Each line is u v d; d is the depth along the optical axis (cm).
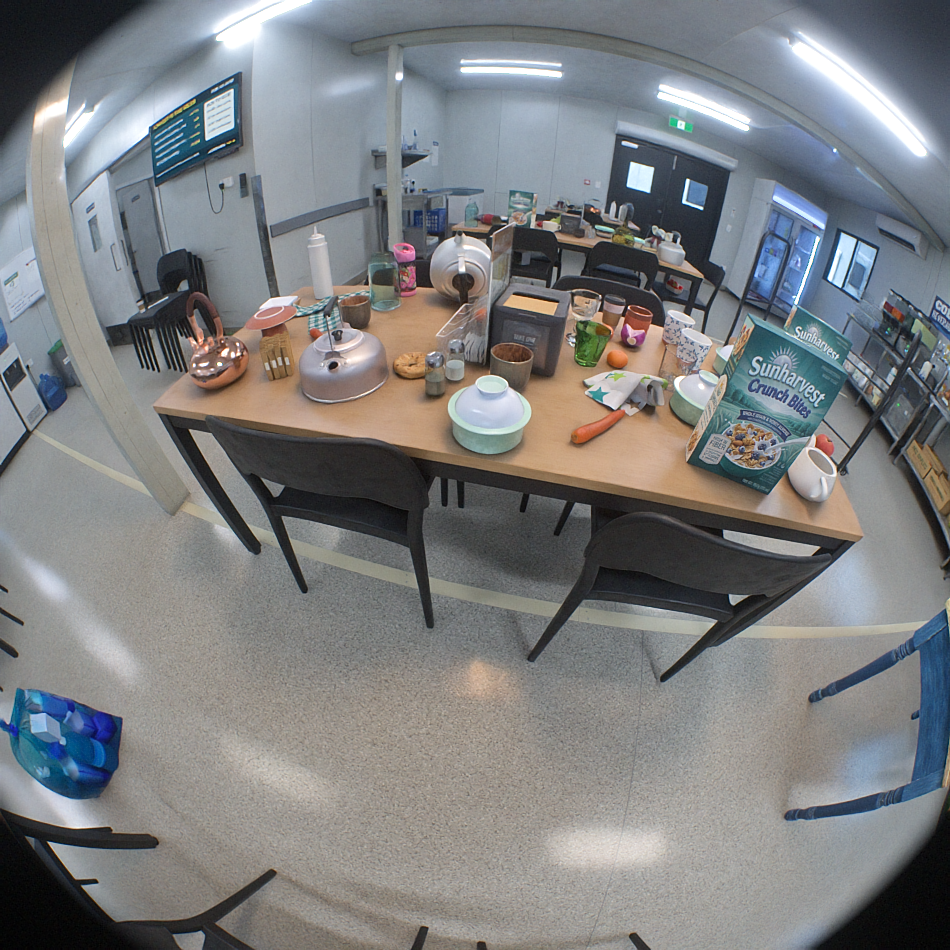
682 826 62.0
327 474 60.0
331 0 56.3
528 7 84.2
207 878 36.8
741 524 58.3
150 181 243.9
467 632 110.9
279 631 105.2
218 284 216.4
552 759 83.2
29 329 148.4
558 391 74.4
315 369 64.5
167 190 148.9
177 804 54.0
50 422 182.4
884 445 213.7
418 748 84.8
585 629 112.2
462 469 63.8
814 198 275.2
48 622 78.8
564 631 111.8
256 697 88.5
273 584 116.7
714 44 63.1
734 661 100.0
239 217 173.4
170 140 109.3
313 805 68.0
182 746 69.8
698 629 110.0
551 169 413.2
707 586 53.2
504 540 135.5
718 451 56.8
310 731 84.3
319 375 64.6
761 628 107.4
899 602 101.4
